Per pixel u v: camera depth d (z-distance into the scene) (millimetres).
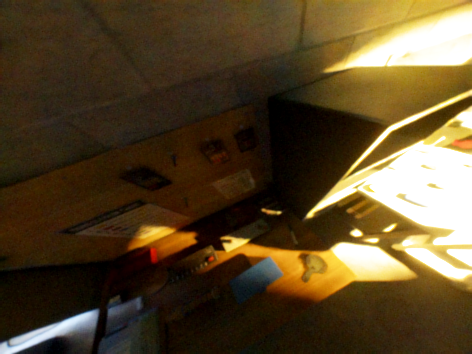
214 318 592
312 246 716
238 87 366
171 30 241
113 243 690
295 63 379
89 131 305
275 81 396
